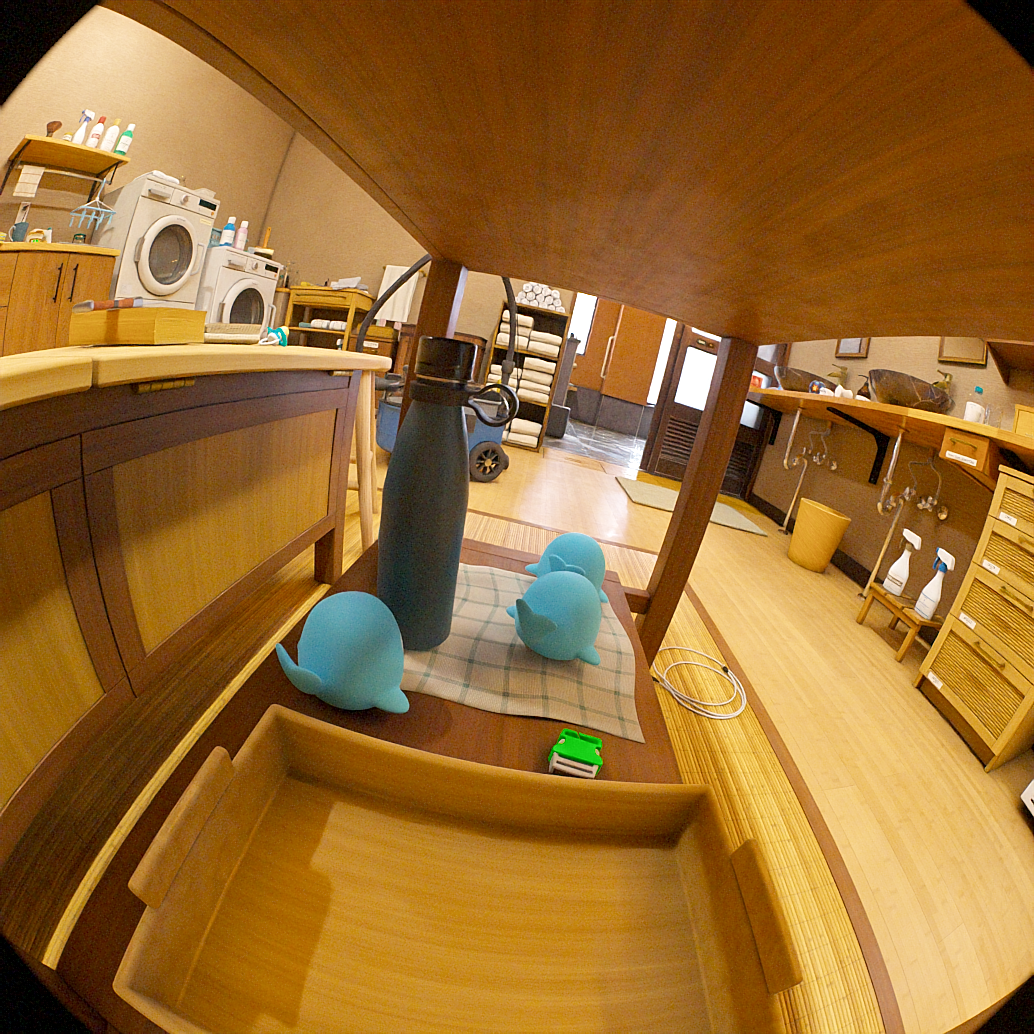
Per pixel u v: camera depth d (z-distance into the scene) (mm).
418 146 173
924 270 126
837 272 189
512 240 342
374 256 2486
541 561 512
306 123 135
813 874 326
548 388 2519
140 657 258
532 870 183
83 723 170
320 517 648
